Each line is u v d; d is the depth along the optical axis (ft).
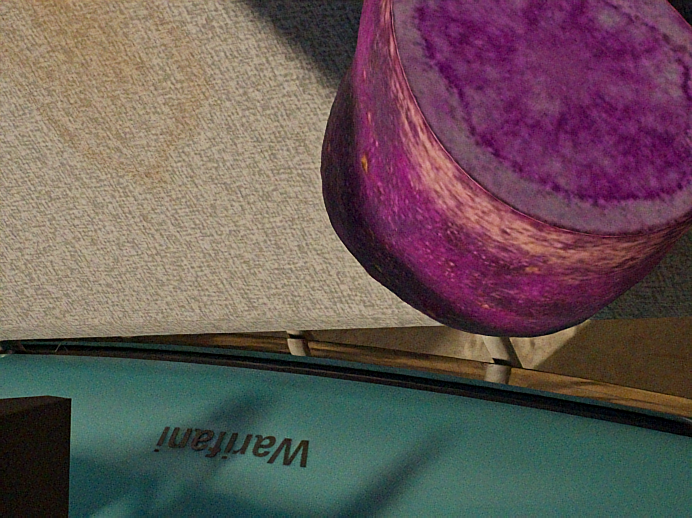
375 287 1.026
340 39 0.886
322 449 1.118
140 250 1.103
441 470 1.075
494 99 0.692
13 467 0.265
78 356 1.296
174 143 1.008
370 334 1.976
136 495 1.152
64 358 1.300
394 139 0.708
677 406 1.056
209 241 1.064
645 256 0.709
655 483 1.025
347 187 0.776
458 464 1.074
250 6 0.896
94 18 0.956
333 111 0.797
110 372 1.254
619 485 1.031
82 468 1.187
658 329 1.746
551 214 0.674
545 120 0.695
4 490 0.262
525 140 0.687
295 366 1.191
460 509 1.050
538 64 0.708
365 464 1.097
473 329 0.784
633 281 0.739
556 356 1.785
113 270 1.134
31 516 0.276
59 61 0.997
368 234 0.772
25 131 1.062
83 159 1.058
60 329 1.224
